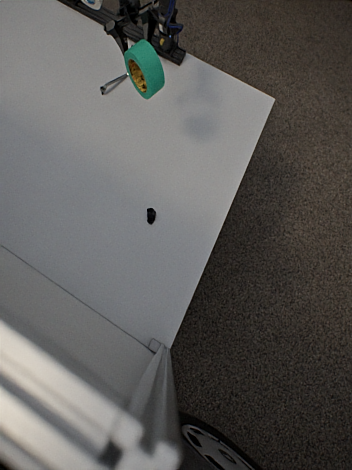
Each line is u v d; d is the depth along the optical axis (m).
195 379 1.420
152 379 0.214
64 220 0.878
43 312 0.359
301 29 2.128
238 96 1.036
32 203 0.891
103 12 1.106
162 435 0.117
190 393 1.401
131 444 0.112
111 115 0.995
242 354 1.461
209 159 0.956
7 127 0.967
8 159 0.933
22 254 0.843
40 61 1.053
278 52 2.058
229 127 0.995
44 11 1.124
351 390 1.428
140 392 0.157
